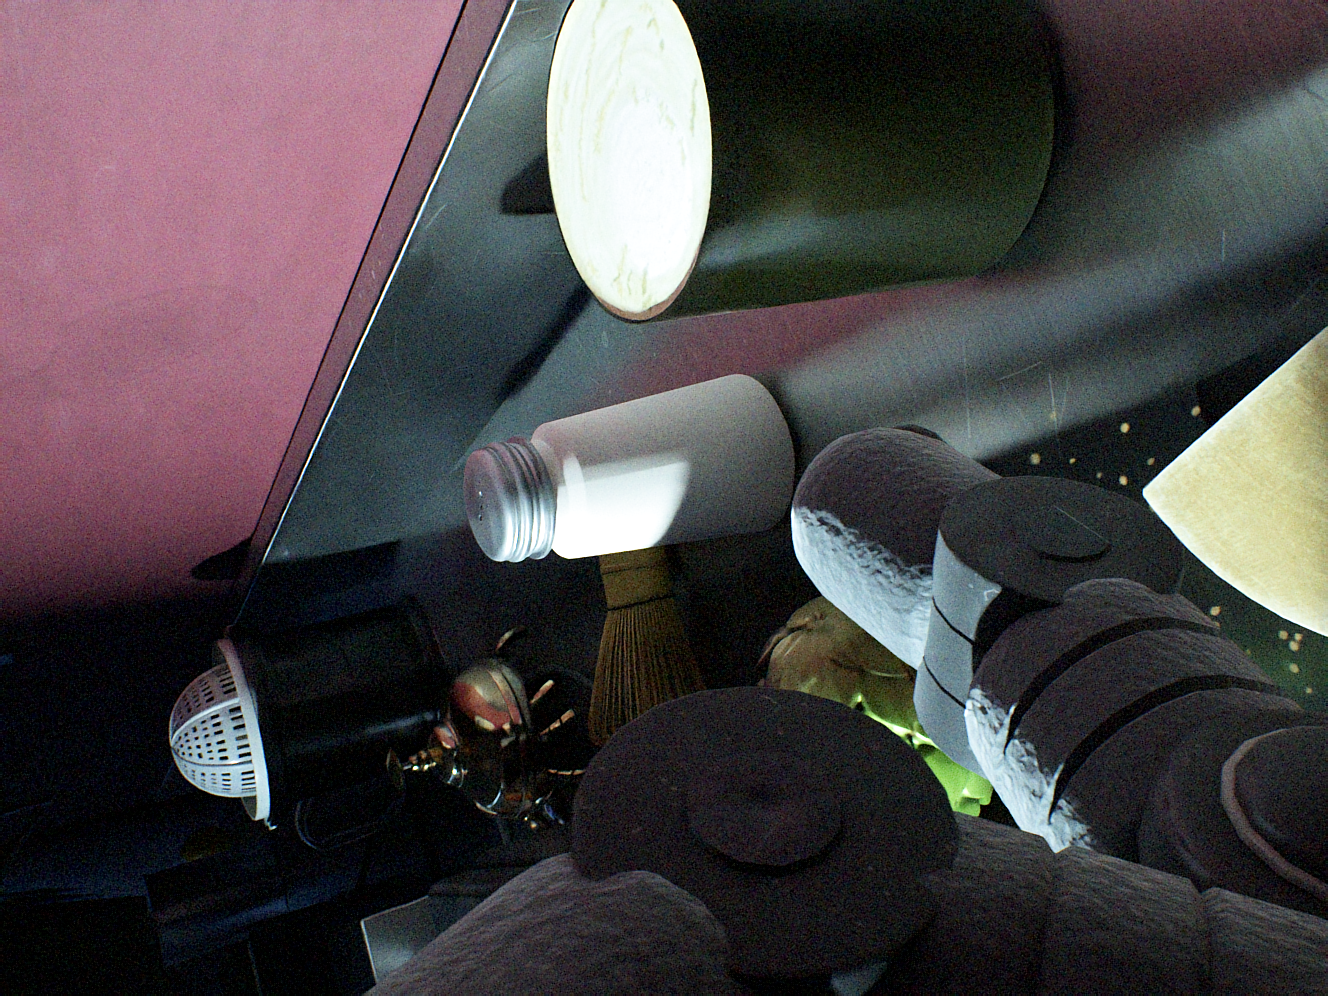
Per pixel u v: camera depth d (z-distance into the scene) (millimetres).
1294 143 248
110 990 5461
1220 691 102
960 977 64
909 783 74
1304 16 242
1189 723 99
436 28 366
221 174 404
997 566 119
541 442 393
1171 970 63
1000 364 330
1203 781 92
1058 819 105
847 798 73
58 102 344
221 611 1010
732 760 75
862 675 318
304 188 428
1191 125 267
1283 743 92
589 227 301
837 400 395
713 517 407
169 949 1570
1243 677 105
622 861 69
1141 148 279
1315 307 250
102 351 498
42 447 572
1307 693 267
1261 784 88
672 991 61
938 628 127
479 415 653
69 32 319
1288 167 250
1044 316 313
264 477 715
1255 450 236
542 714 678
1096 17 284
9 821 1947
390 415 608
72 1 309
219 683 787
